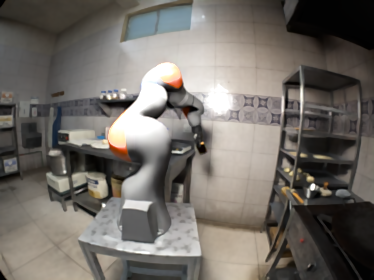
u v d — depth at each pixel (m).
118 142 0.492
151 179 0.519
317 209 0.613
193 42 1.618
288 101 1.407
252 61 1.468
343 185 0.819
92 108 2.124
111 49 1.944
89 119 2.161
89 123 2.168
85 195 1.654
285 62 1.364
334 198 0.689
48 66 2.497
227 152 1.640
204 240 1.400
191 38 1.619
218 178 1.692
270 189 1.540
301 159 0.925
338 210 0.551
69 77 2.275
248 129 1.557
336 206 0.594
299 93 1.360
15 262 0.459
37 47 2.040
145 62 1.805
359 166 0.737
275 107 1.455
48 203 1.501
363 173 0.676
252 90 1.505
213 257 1.157
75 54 2.201
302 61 1.302
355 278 0.219
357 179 0.737
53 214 1.330
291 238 0.614
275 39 1.358
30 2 1.031
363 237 0.264
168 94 0.915
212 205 1.740
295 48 1.304
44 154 2.727
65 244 0.973
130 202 0.499
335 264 0.247
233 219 1.685
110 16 1.919
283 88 1.290
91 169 1.997
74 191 1.650
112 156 1.193
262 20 1.364
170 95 0.904
